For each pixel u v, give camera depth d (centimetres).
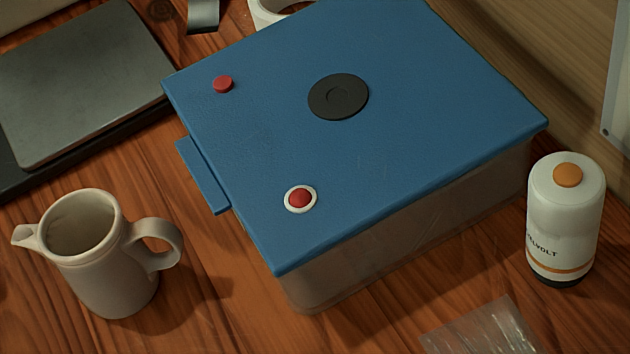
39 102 83.9
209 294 69.2
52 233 67.0
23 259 75.3
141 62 84.8
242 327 66.6
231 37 89.2
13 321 71.2
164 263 67.3
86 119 81.0
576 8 60.4
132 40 87.3
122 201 77.4
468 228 68.4
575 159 56.6
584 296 62.7
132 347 67.4
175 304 69.2
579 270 60.9
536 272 63.6
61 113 82.2
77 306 70.9
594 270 63.9
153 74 83.3
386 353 62.8
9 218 78.8
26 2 93.9
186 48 89.5
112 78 84.1
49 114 82.5
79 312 70.5
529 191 56.8
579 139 69.7
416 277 66.5
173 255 66.3
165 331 67.7
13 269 74.8
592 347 60.1
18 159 79.3
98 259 62.9
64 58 87.6
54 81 85.5
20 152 79.9
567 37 63.5
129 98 81.8
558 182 55.3
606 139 65.6
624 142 61.9
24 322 70.9
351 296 66.5
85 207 67.2
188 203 75.8
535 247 60.4
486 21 74.8
